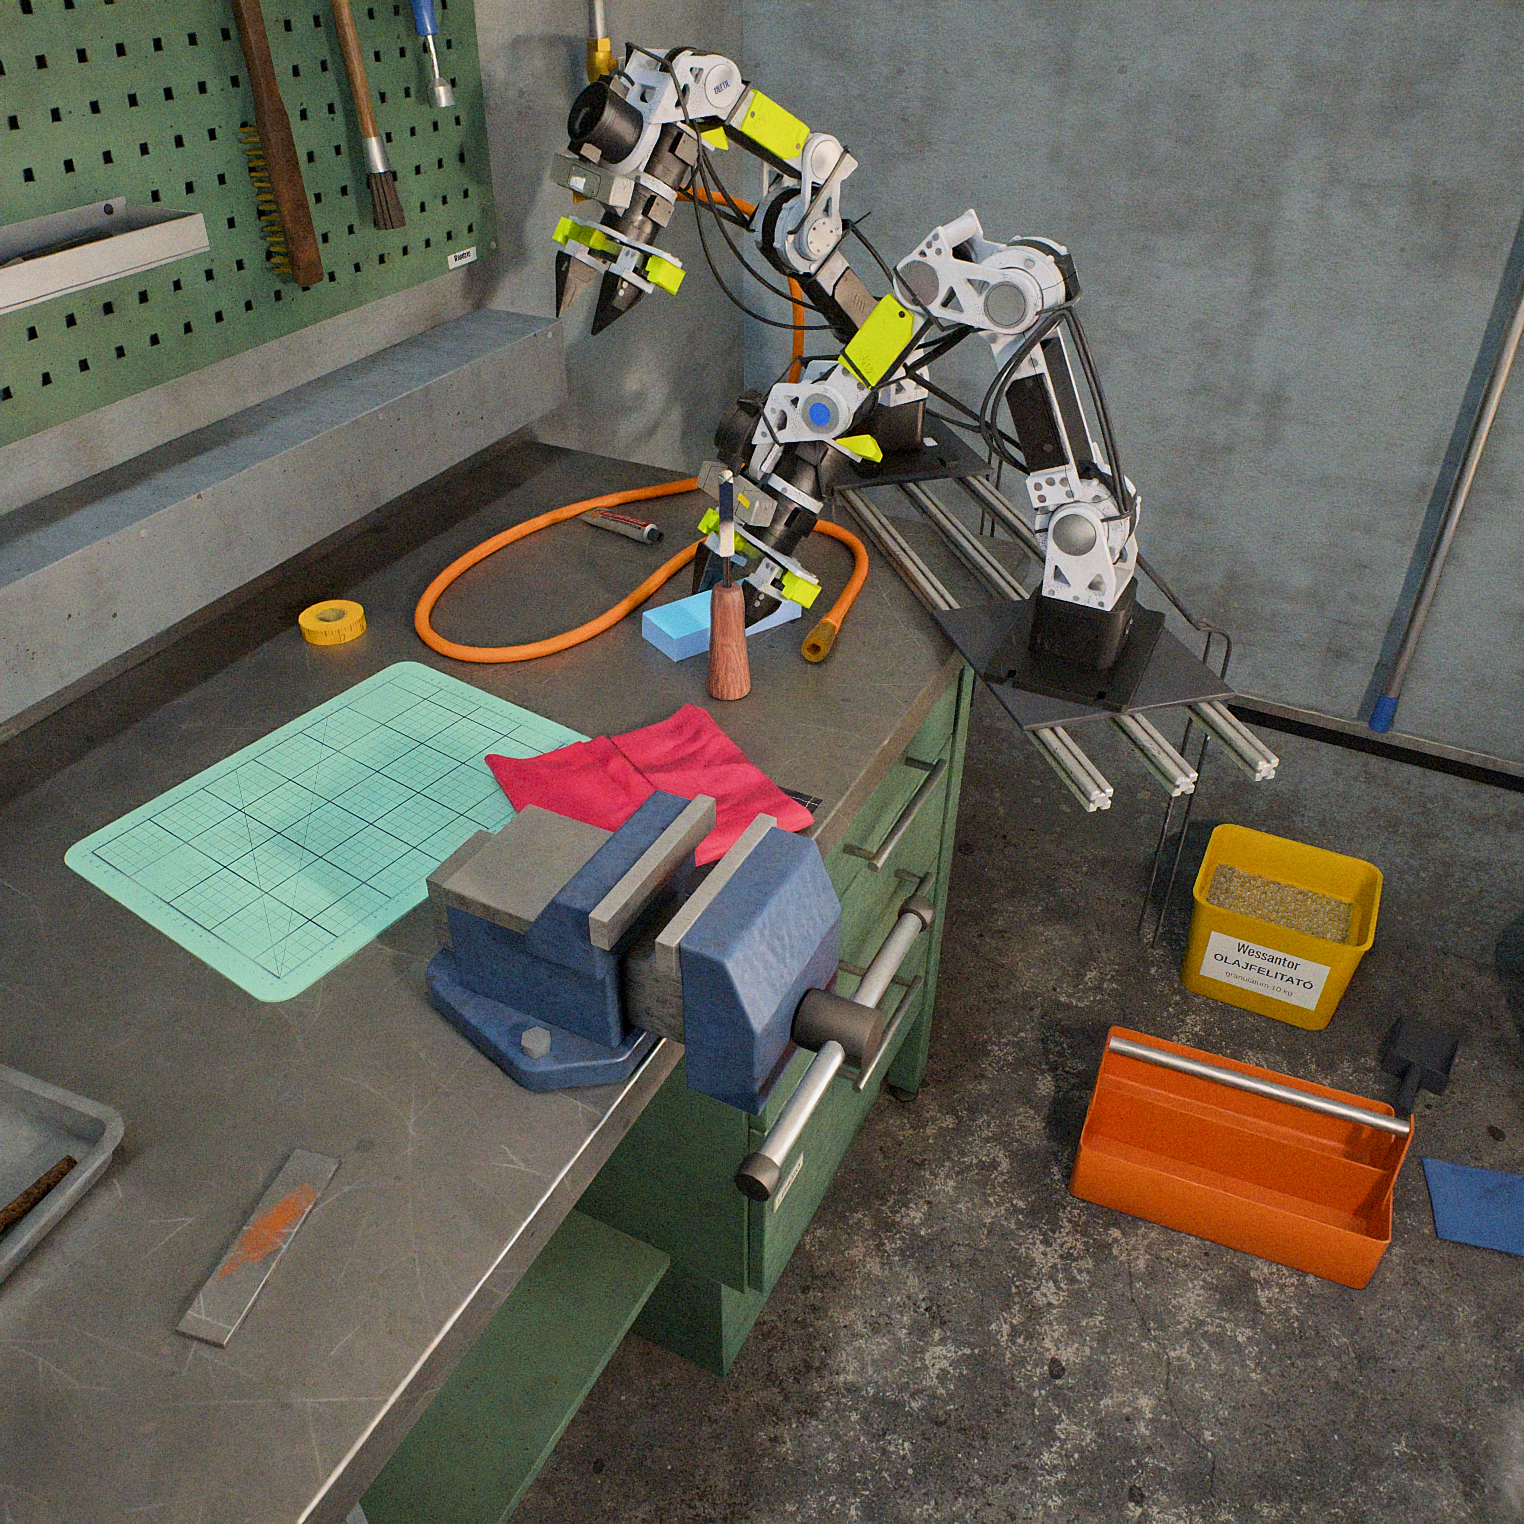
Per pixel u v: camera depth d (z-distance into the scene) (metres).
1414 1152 1.816
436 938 0.890
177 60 1.050
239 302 1.178
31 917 0.905
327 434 1.193
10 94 0.933
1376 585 1.883
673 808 0.771
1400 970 2.112
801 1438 1.483
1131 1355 1.567
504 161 1.488
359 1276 0.676
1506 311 1.619
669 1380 1.541
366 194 1.282
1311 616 1.954
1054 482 1.049
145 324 1.095
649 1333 1.570
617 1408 1.512
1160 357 1.855
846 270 1.358
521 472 1.560
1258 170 1.667
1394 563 1.853
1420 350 1.690
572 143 1.146
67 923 0.900
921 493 1.460
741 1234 1.343
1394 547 1.842
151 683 1.163
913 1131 1.848
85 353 1.051
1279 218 1.686
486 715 1.116
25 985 0.850
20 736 1.093
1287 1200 1.744
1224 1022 2.018
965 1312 1.614
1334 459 1.817
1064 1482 1.440
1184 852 2.291
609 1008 0.756
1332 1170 1.693
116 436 1.123
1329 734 1.977
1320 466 1.831
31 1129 0.750
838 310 1.392
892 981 1.505
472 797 1.019
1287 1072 1.934
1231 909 2.050
